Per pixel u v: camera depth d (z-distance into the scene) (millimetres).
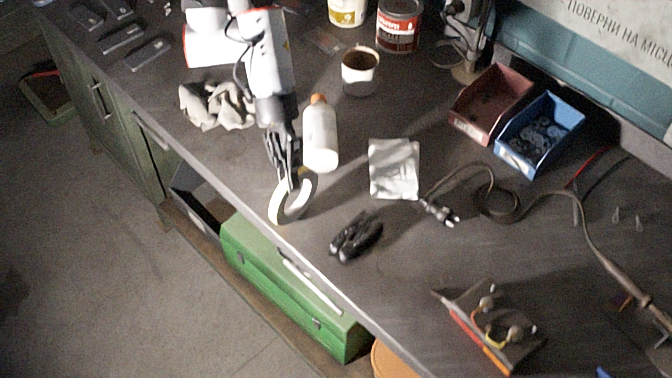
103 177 2374
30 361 1886
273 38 960
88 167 2408
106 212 2265
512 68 1359
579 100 1260
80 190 2335
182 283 2071
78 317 1989
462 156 1231
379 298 1034
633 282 970
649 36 1019
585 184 1180
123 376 1859
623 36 1061
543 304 1018
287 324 1808
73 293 2047
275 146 1046
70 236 2198
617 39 1075
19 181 2369
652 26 1003
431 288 1044
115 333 1953
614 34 1074
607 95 1206
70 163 2424
